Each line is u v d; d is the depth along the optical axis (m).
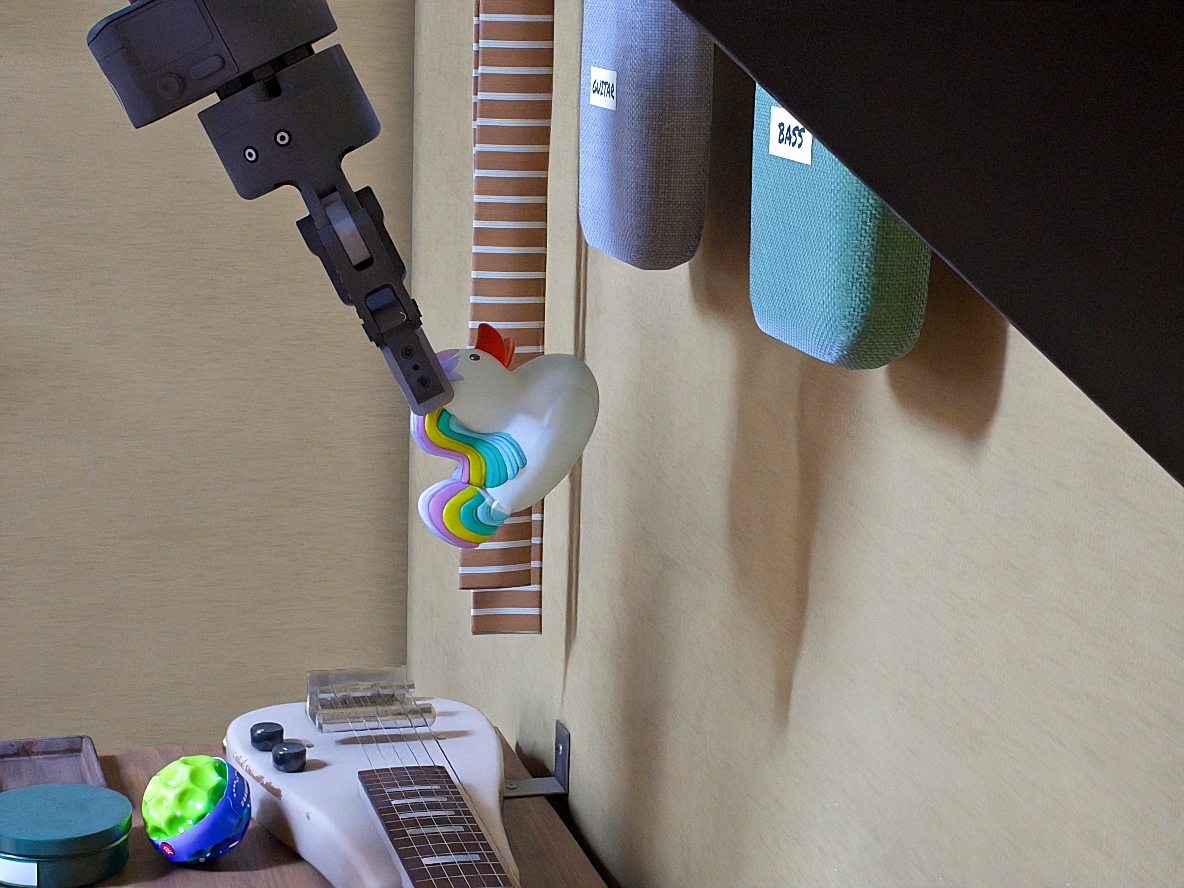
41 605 2.129
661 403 1.403
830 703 1.143
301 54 1.083
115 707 2.168
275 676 2.201
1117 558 0.855
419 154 2.102
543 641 1.704
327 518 2.182
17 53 2.022
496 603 1.606
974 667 0.979
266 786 1.544
